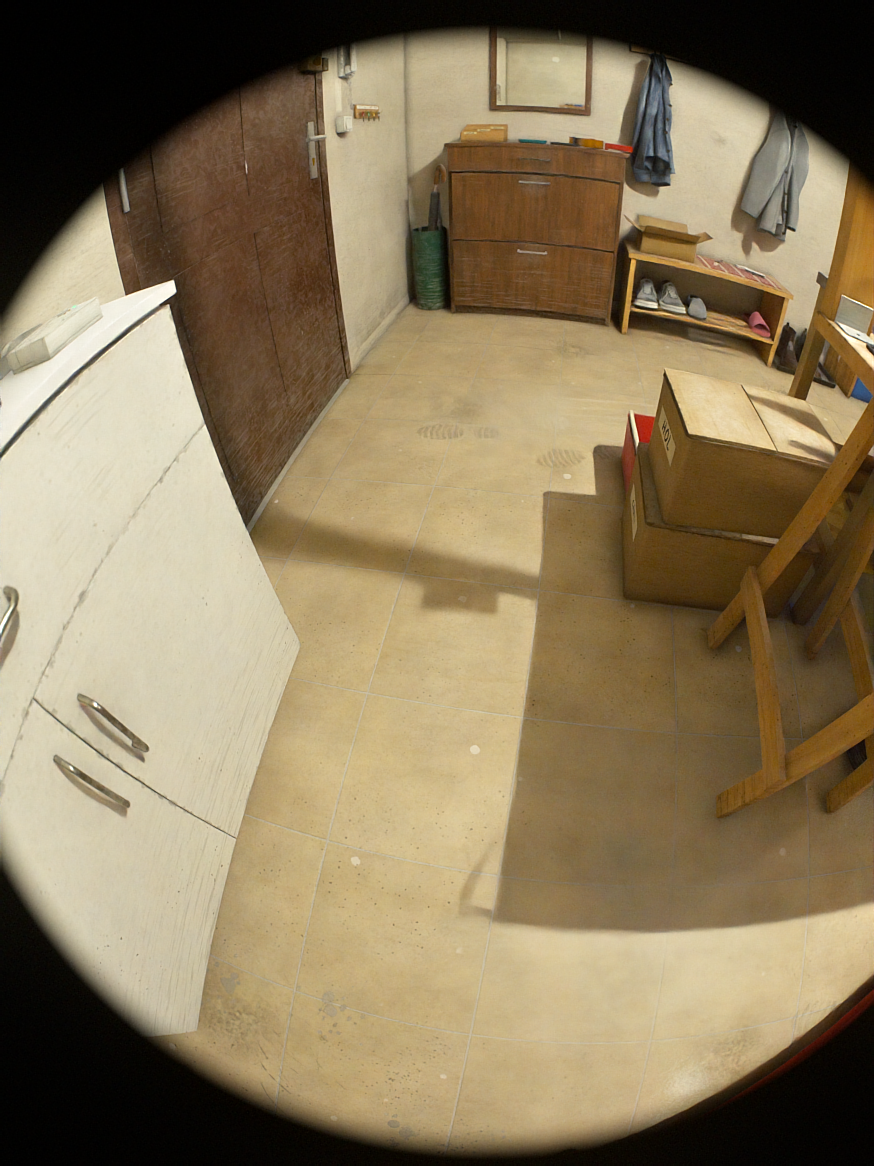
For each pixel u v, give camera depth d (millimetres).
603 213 1773
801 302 2042
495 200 1802
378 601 1219
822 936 681
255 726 879
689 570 1107
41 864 312
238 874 801
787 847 825
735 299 2168
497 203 1814
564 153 1557
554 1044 616
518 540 1342
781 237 1697
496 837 883
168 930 536
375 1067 573
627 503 1301
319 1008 645
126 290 655
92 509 428
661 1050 584
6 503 294
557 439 1624
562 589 1243
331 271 1517
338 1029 621
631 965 711
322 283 1486
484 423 1678
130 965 418
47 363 337
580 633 1166
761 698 828
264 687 910
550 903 800
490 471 1516
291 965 696
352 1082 544
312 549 1324
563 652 1135
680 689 1072
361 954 727
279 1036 591
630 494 1264
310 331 1499
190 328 907
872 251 417
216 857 716
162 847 565
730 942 715
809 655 1099
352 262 1656
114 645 490
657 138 1453
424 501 1434
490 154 1607
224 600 748
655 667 1108
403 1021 645
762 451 836
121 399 437
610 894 805
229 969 668
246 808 892
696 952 713
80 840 392
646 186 1789
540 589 1243
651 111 1343
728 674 1092
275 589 1240
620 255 2141
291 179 1054
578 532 1362
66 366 326
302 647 1136
